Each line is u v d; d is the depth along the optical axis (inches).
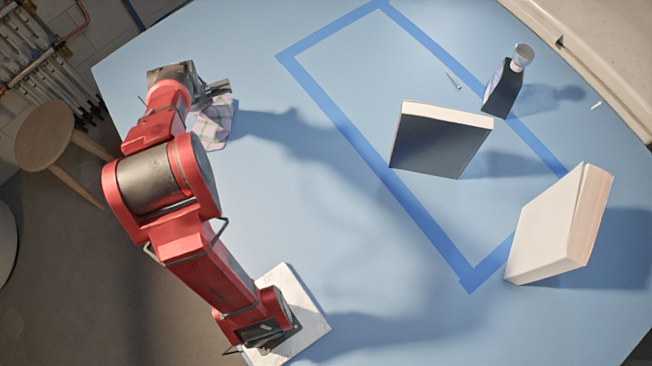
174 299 59.48
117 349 57.01
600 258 25.57
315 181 29.78
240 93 33.28
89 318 59.14
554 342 23.87
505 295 25.51
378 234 27.93
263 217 29.10
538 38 33.24
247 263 27.94
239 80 33.80
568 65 31.93
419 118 22.13
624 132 29.06
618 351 22.89
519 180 28.43
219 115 30.55
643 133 30.79
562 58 35.28
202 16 37.27
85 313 59.49
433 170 28.27
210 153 31.41
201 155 13.49
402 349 24.94
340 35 34.73
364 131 30.97
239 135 31.77
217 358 55.73
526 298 25.26
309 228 28.51
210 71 34.48
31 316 59.77
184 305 59.03
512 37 33.43
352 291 26.65
